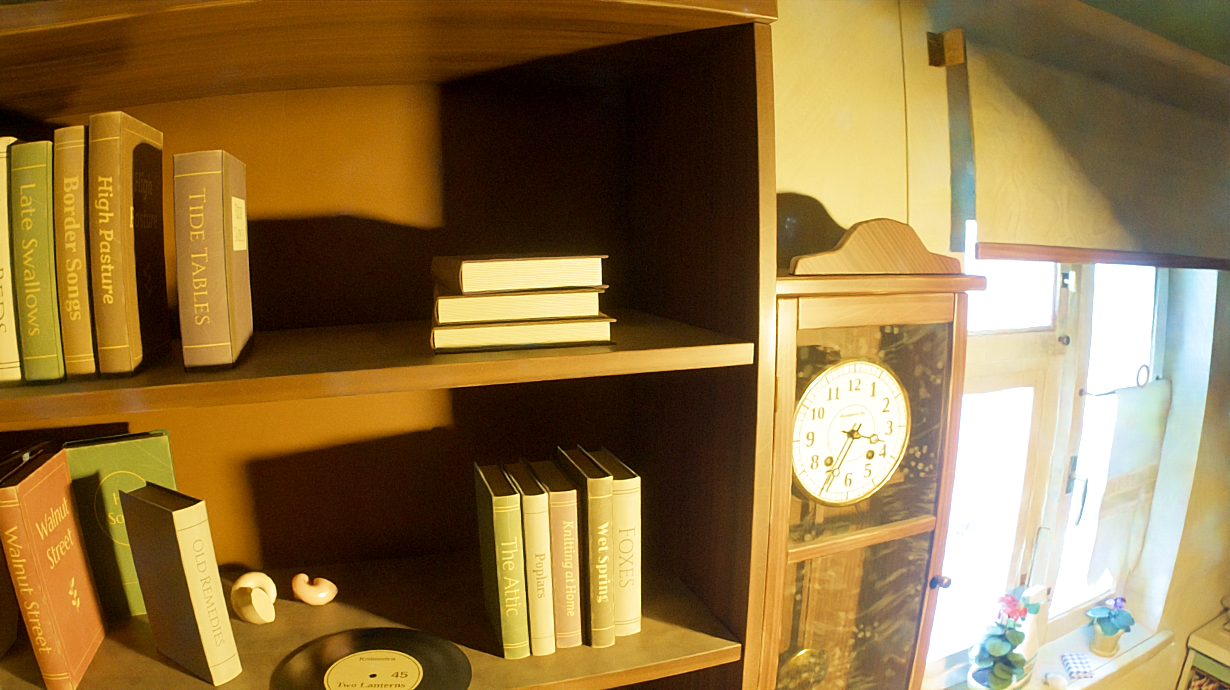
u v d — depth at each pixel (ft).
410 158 2.509
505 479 2.136
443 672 1.964
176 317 2.343
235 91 2.216
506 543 1.985
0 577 1.820
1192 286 4.626
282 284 2.447
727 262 2.055
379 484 2.678
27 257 1.457
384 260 2.546
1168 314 4.888
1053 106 3.287
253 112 2.304
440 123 2.518
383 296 2.567
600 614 2.096
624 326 2.309
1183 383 4.783
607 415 2.910
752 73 1.809
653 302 2.622
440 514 2.771
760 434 1.978
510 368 1.749
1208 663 5.004
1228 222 4.047
